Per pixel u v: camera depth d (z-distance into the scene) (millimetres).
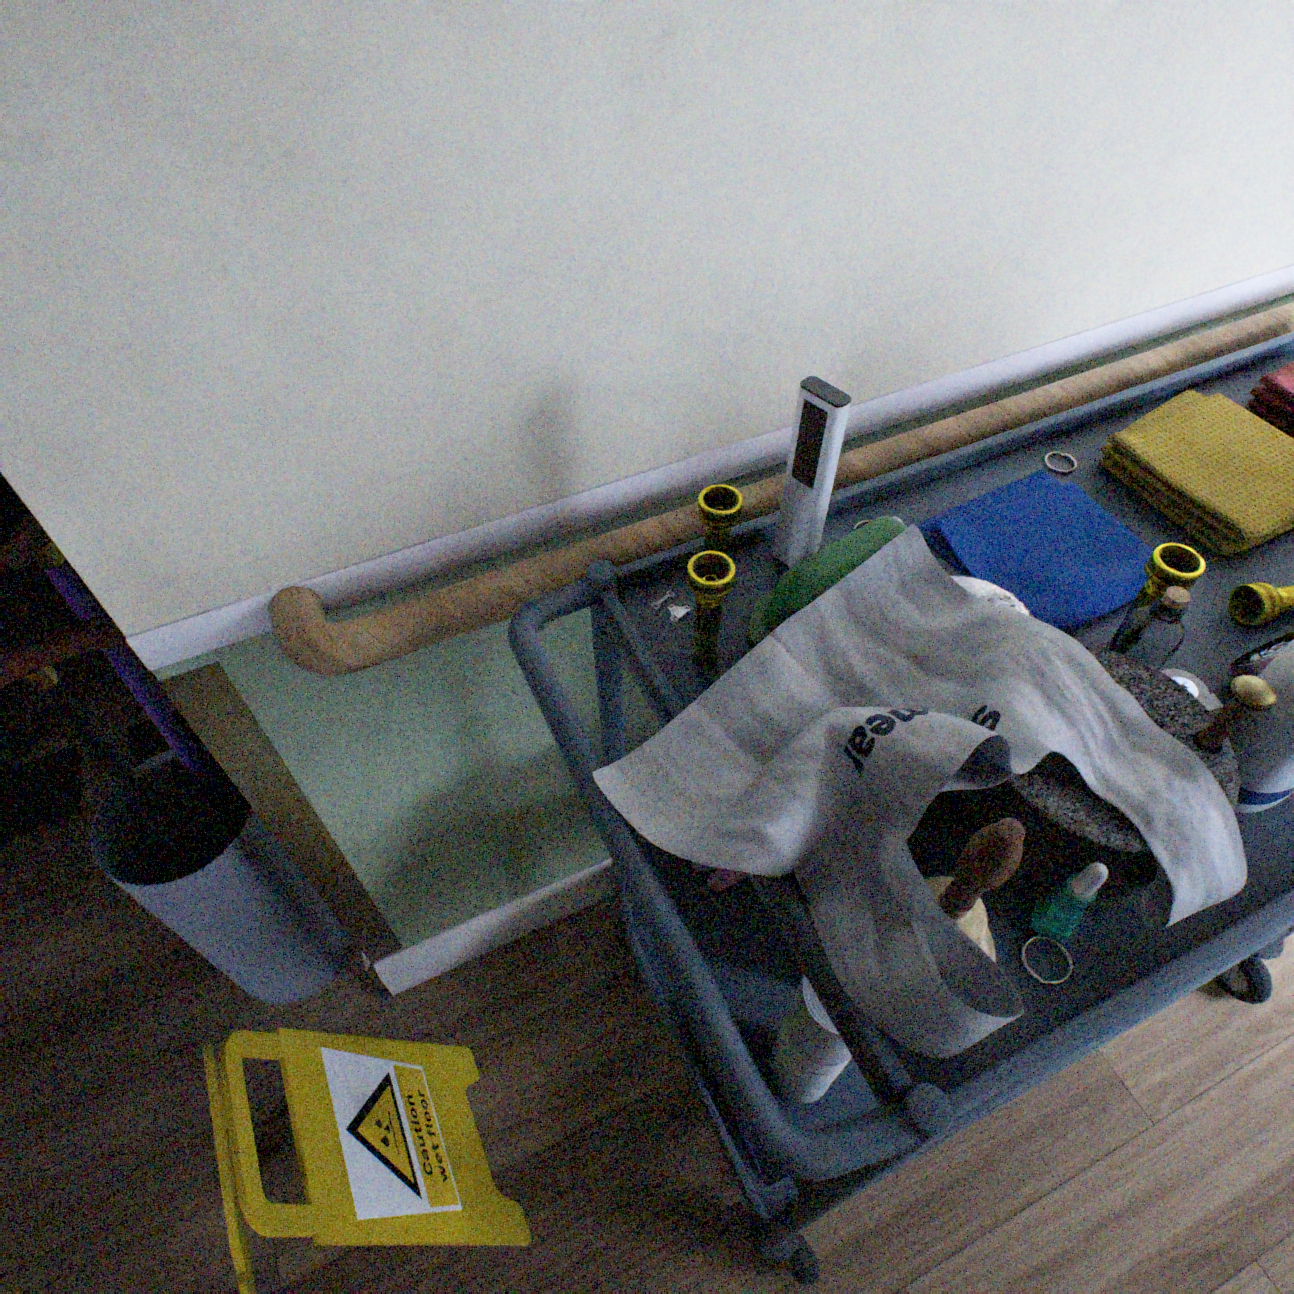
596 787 577
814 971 528
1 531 1398
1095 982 524
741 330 756
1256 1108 1290
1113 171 815
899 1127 456
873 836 535
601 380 729
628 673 1064
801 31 592
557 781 1177
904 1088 471
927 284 814
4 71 433
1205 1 721
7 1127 1295
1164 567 598
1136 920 547
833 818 541
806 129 646
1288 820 590
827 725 539
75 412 563
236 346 578
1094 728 529
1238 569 738
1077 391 903
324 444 659
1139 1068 1327
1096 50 709
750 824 515
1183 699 549
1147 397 878
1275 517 733
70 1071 1343
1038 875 535
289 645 707
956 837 585
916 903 498
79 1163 1265
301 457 658
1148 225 891
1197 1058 1335
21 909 1510
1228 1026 1364
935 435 857
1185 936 540
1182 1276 1164
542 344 679
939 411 961
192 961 1449
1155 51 736
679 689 666
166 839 1056
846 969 504
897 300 812
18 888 1534
